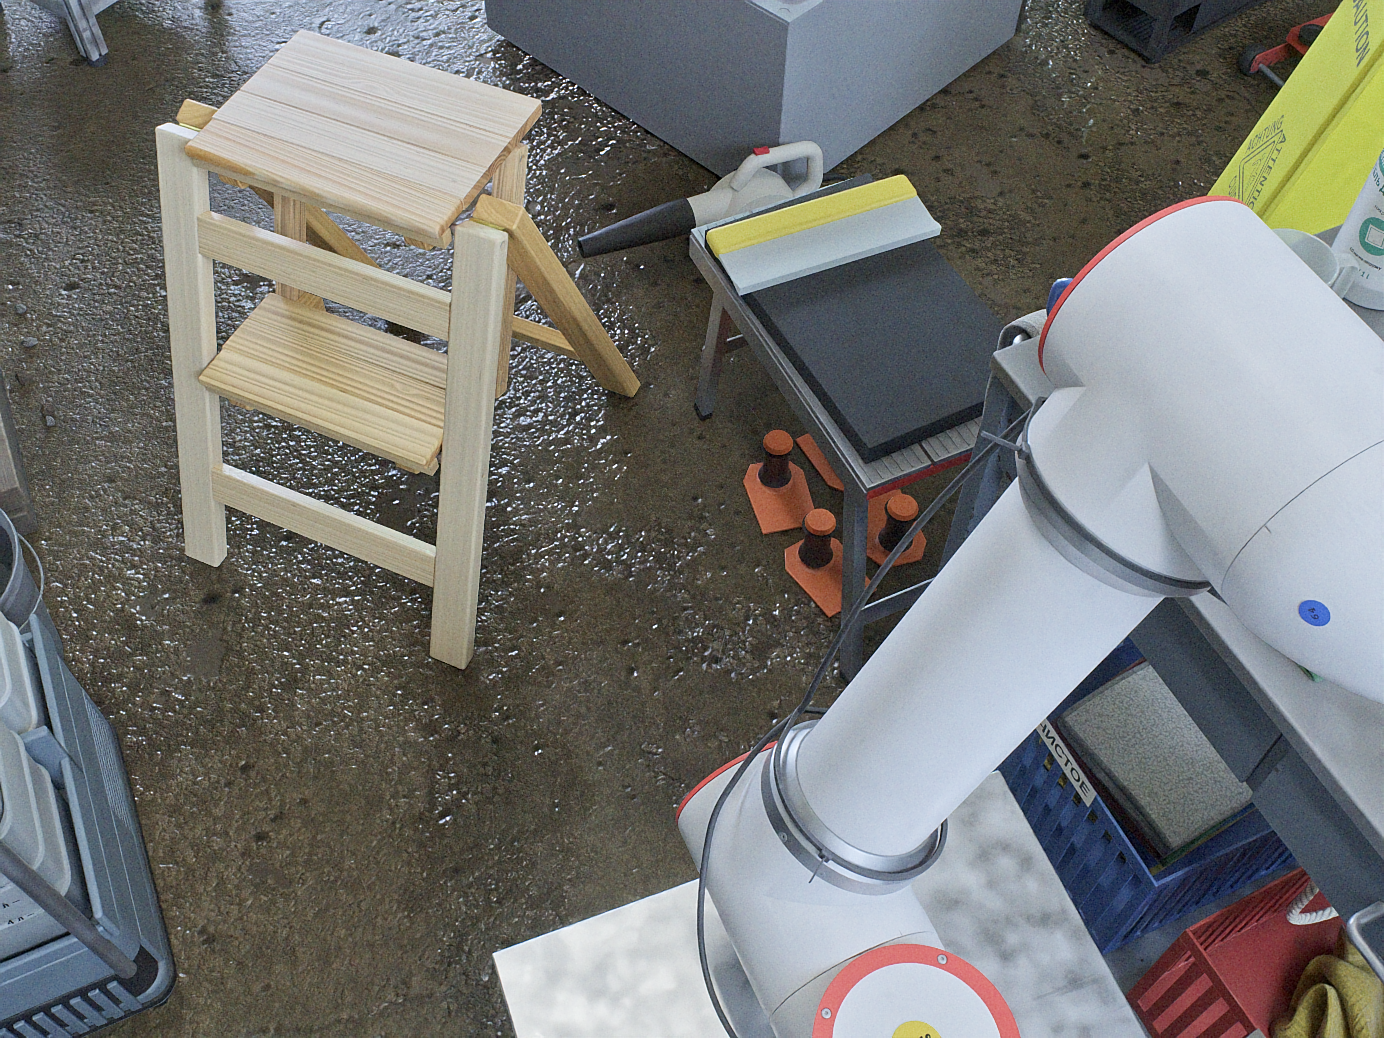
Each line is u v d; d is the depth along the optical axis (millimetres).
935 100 2747
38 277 2432
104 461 2190
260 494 1949
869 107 2569
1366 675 529
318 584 2055
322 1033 1673
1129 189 2596
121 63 2796
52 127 2674
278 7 2914
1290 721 989
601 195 2572
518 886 1784
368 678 1963
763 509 2138
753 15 2253
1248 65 2769
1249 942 1530
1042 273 2460
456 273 1629
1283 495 526
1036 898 1017
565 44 2688
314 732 1911
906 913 809
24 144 2649
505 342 1860
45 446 2207
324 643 1996
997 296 2425
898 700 723
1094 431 596
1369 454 514
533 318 2385
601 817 1841
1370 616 512
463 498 1802
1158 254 581
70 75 2771
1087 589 635
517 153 1696
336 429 1795
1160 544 596
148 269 2446
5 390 2264
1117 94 2765
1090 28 2895
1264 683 1006
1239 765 1092
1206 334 558
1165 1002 1414
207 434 1931
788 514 2133
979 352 1702
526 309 2397
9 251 2470
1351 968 1456
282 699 1941
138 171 2601
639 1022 962
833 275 1780
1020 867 1031
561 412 2259
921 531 2117
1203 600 1048
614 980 979
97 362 2314
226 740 1903
